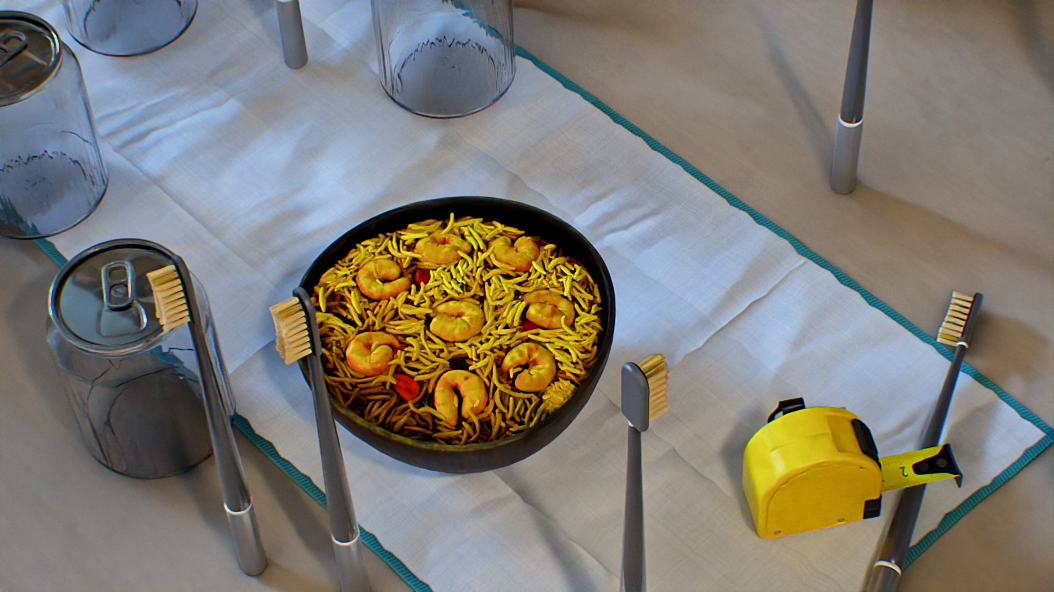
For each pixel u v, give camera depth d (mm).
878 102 1025
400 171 1007
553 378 873
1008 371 927
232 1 1079
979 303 935
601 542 880
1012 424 909
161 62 1055
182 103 1038
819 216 983
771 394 921
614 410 919
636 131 1017
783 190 993
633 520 757
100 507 899
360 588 857
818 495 857
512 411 858
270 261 976
